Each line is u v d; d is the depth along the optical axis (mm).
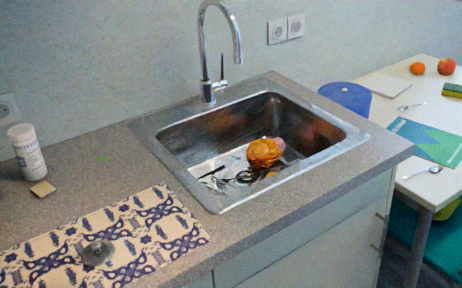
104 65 1250
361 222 1275
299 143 1445
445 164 1378
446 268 1397
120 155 1183
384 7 1883
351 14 1778
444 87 1762
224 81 1409
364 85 1842
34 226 960
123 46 1261
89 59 1218
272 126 1531
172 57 1370
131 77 1315
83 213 991
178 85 1425
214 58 1466
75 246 905
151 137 1251
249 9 1470
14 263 871
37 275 843
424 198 1253
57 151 1209
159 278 831
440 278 1905
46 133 1230
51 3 1103
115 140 1248
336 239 1229
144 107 1383
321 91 1647
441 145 1468
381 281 1900
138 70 1319
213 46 1445
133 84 1328
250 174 1352
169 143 1327
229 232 928
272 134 1544
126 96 1331
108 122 1330
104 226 952
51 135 1241
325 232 1178
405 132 1542
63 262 869
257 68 1597
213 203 1004
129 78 1313
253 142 1398
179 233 927
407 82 1849
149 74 1347
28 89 1154
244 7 1455
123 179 1093
